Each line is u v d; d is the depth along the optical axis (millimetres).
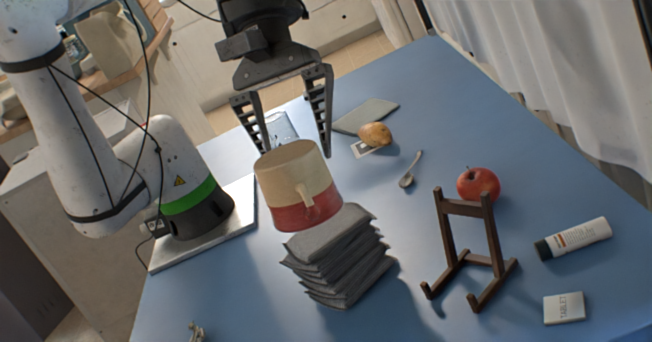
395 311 937
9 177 2311
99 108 2846
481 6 1287
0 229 3019
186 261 1369
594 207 936
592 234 860
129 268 2324
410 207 1157
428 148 1316
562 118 1154
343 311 990
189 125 3595
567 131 1529
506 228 985
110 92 2820
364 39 4985
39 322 3087
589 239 861
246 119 840
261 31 793
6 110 2817
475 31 1513
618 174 1347
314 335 973
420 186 1203
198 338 1098
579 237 863
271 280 1157
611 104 929
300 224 754
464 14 1511
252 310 1103
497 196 1042
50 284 3176
